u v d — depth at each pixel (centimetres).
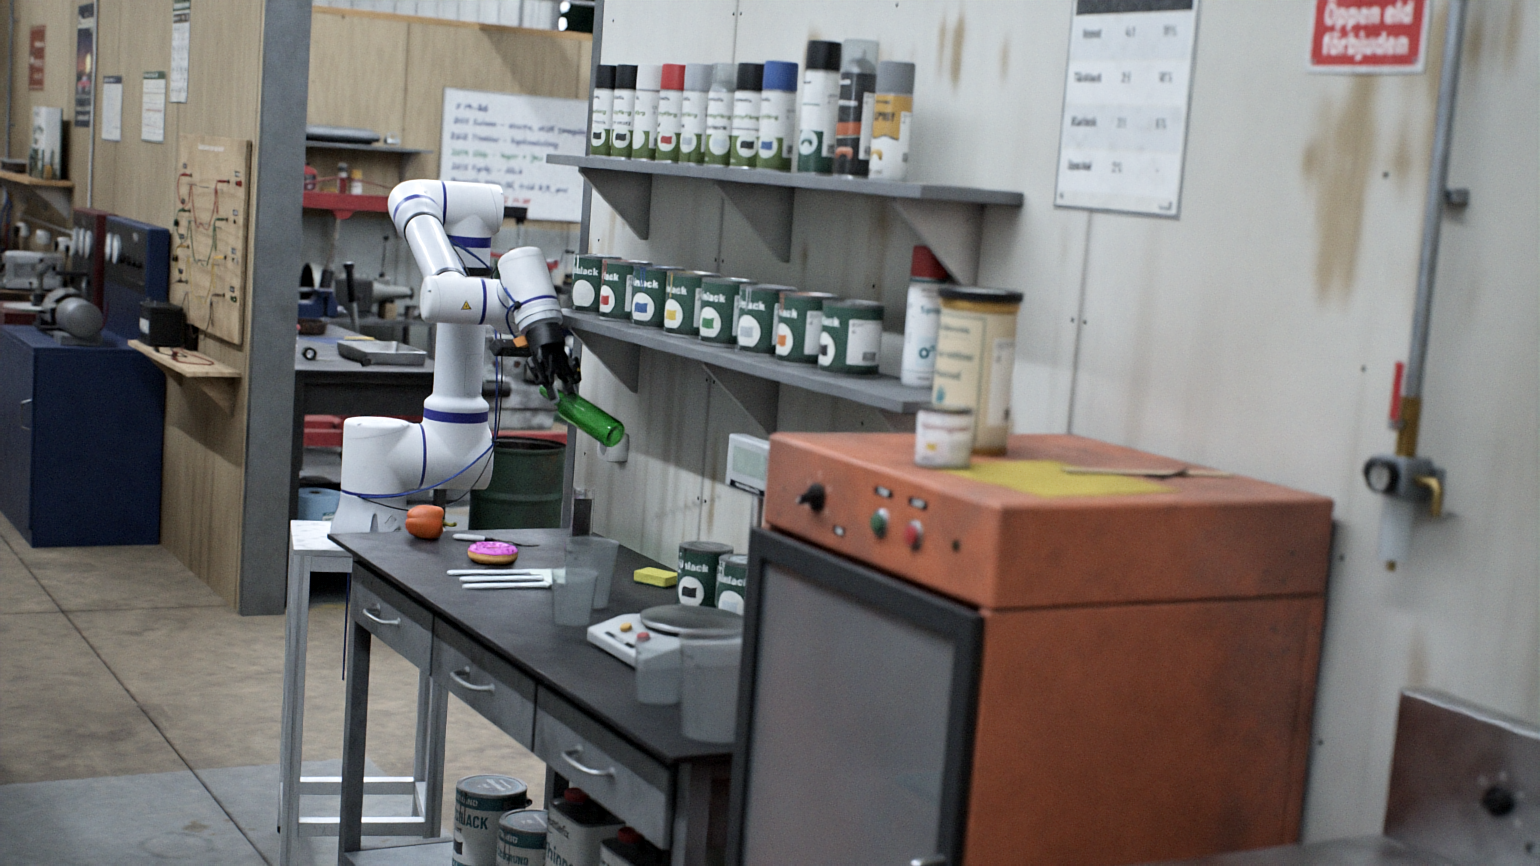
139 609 738.9
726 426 415.6
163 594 765.2
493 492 796.1
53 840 498.2
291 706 479.6
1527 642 240.5
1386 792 259.7
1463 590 248.9
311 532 495.0
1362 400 263.6
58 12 1060.9
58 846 494.4
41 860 484.3
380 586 425.4
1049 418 321.5
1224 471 286.3
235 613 744.2
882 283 364.3
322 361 776.7
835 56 360.4
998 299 275.5
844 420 375.5
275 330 730.4
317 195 1106.9
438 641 395.1
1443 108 246.1
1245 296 282.7
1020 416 328.2
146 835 506.9
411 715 630.5
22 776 544.1
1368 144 262.7
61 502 831.1
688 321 402.7
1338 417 267.3
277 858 498.1
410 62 1304.4
